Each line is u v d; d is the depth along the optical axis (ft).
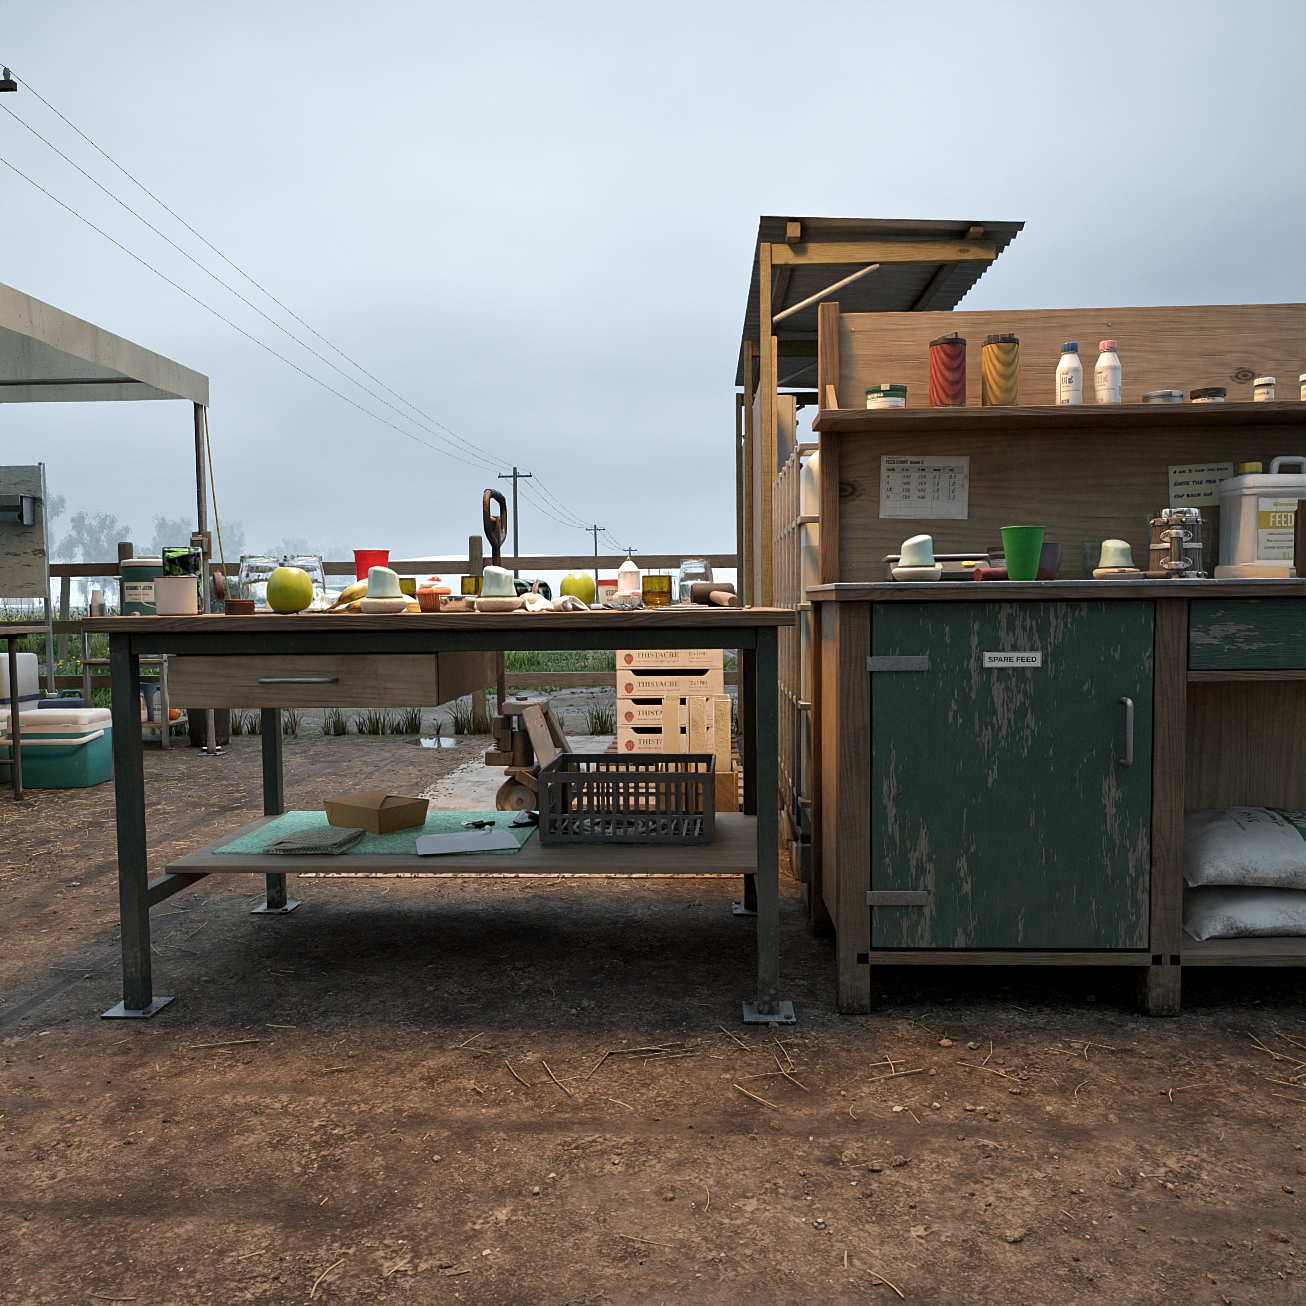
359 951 8.149
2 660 20.267
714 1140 5.239
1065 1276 4.160
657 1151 5.137
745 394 16.486
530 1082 5.888
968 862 6.700
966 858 6.699
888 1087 5.786
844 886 6.748
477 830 8.428
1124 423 7.952
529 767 12.606
